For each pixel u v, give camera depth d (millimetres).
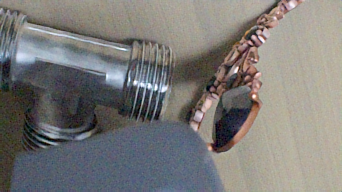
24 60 150
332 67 173
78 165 61
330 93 177
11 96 174
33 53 150
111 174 59
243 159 186
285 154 186
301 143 184
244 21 166
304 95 177
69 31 166
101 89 153
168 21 165
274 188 192
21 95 174
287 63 172
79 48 153
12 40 147
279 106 178
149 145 60
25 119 164
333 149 186
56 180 61
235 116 119
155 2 163
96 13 164
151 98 153
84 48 153
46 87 153
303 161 187
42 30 153
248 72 142
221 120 121
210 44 169
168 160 58
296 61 172
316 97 177
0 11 152
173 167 57
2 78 150
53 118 157
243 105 120
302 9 164
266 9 164
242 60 153
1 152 183
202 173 58
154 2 163
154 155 58
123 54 155
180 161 58
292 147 185
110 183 58
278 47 169
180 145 59
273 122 180
